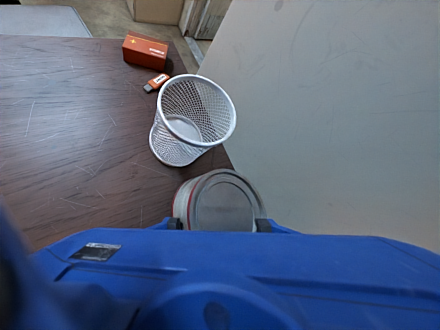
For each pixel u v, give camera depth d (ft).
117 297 0.179
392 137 0.374
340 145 0.467
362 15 0.378
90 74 0.759
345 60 0.420
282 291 0.174
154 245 0.268
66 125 0.613
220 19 5.135
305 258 0.213
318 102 0.495
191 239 0.280
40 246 0.439
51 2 4.234
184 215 0.429
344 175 0.472
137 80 0.830
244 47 0.711
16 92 0.615
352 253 0.217
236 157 0.920
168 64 0.965
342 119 0.451
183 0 4.893
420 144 0.340
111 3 5.043
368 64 0.385
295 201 0.635
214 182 0.457
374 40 0.369
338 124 0.461
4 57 0.669
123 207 0.542
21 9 1.925
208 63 0.984
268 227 0.378
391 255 0.208
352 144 0.442
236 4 0.703
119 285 0.196
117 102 0.731
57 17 2.045
